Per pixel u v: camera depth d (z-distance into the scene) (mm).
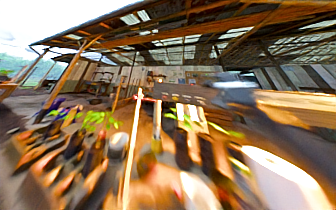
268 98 478
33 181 361
